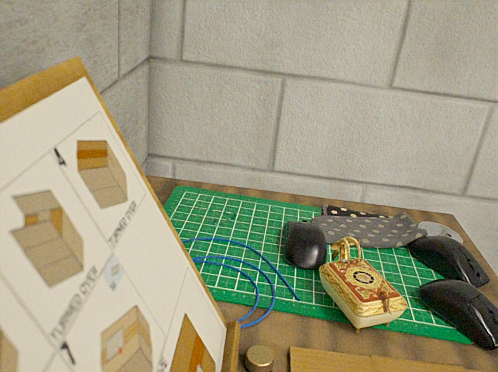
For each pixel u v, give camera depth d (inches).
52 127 13.32
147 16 33.21
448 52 34.58
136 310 14.12
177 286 17.37
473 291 23.47
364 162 38.40
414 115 36.61
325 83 36.03
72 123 14.42
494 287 27.11
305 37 34.69
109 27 25.47
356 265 23.83
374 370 19.87
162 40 35.28
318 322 22.62
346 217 31.96
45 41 18.33
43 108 13.23
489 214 39.75
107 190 15.00
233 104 37.02
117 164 16.28
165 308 15.89
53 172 12.62
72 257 12.10
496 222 40.01
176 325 16.21
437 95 36.02
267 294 23.91
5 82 15.85
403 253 29.13
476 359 21.58
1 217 10.25
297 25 34.38
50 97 13.77
